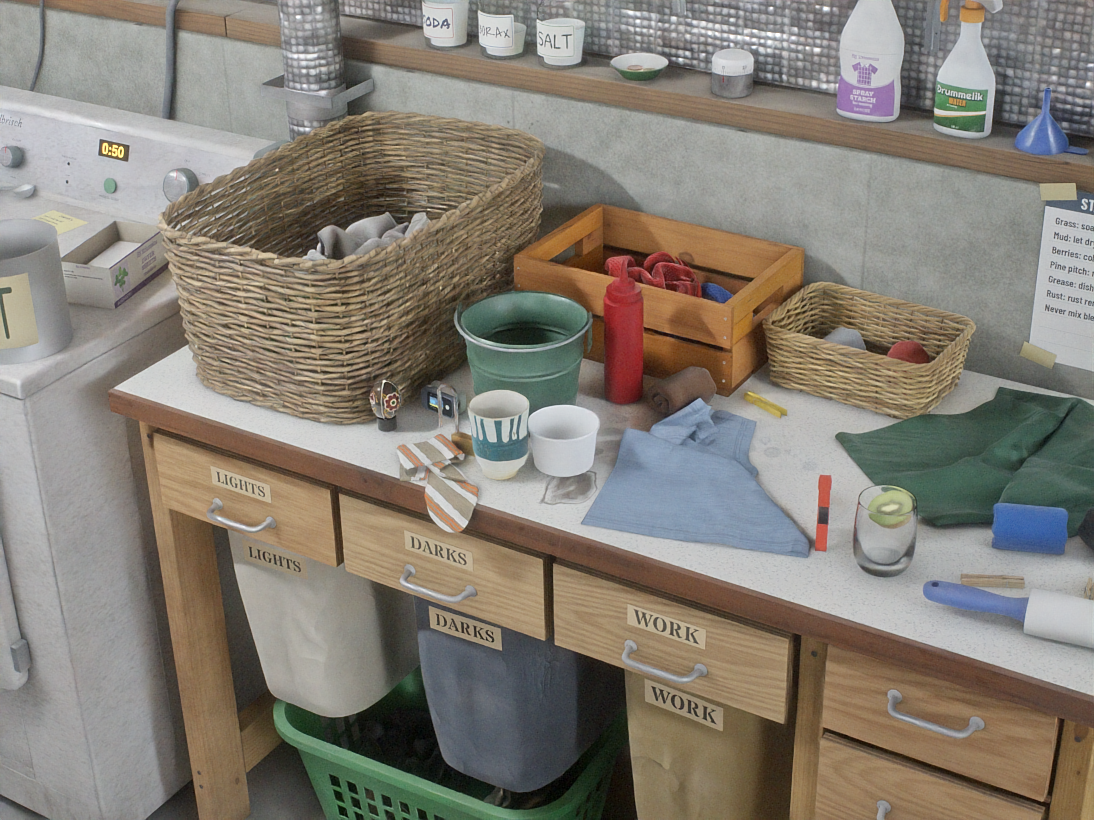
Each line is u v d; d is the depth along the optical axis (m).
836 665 2.051
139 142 2.981
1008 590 2.041
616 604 2.199
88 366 2.599
